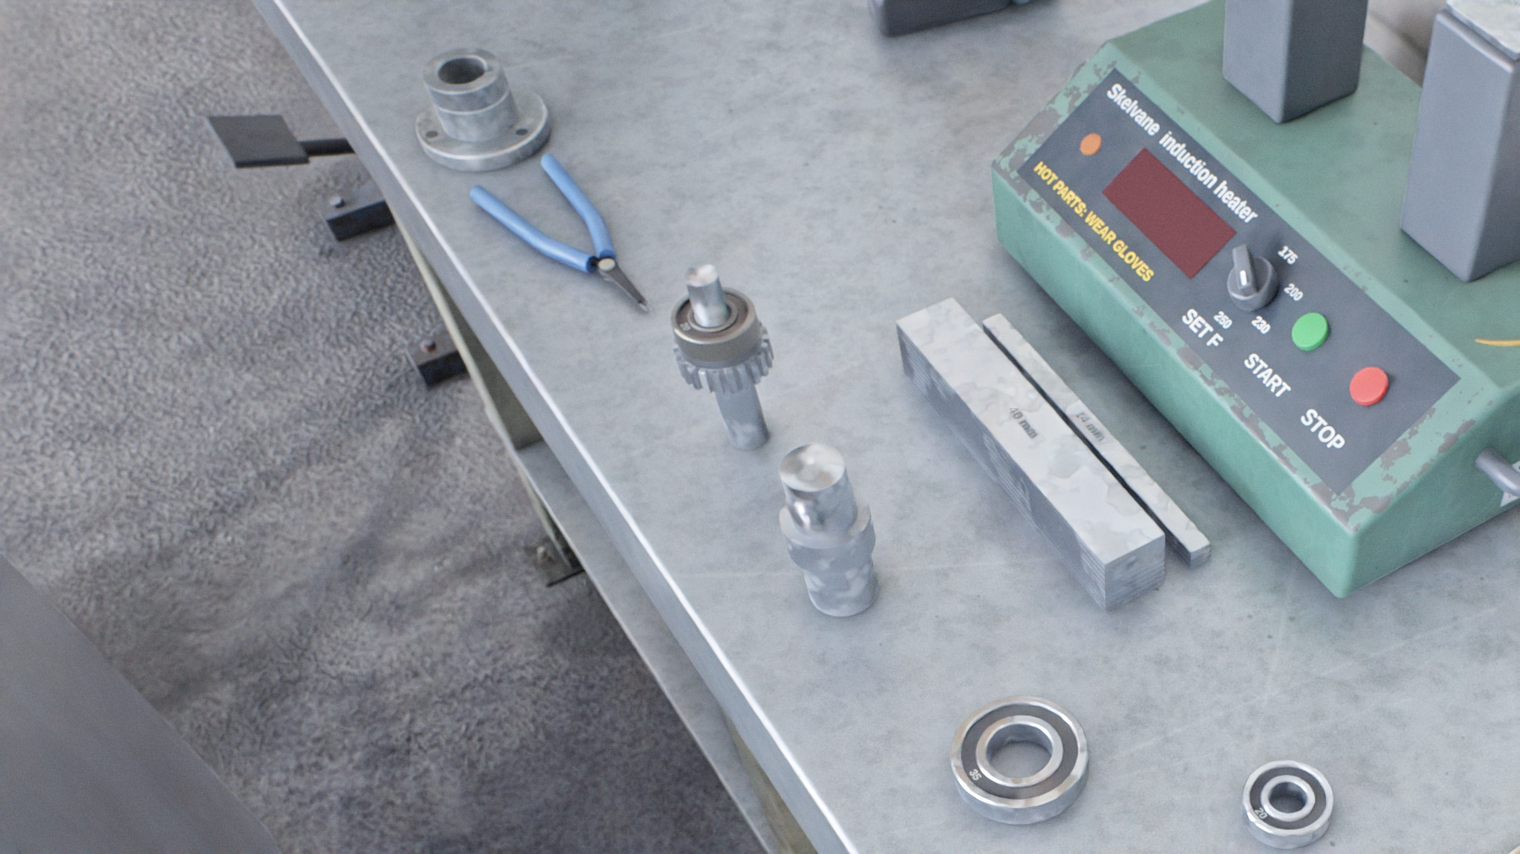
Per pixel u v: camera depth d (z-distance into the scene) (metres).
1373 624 0.843
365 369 2.265
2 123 2.541
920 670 0.828
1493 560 0.867
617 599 1.744
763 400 0.938
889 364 0.954
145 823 1.219
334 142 2.144
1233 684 0.822
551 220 1.028
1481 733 0.803
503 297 0.987
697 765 1.891
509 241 1.016
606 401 0.937
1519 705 0.813
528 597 2.034
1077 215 0.921
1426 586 0.857
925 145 1.070
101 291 2.349
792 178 1.051
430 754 1.901
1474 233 0.796
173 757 1.477
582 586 2.044
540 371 0.951
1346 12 0.862
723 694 0.910
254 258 2.394
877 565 0.868
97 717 1.287
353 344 2.293
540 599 2.033
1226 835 0.771
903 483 0.901
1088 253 0.912
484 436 2.192
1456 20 0.740
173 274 2.372
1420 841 0.768
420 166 1.058
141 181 2.485
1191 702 0.815
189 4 2.730
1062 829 0.773
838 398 0.939
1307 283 0.843
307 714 1.934
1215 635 0.840
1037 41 1.134
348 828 1.844
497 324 0.976
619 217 1.029
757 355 0.855
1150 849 0.766
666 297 0.987
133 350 2.283
